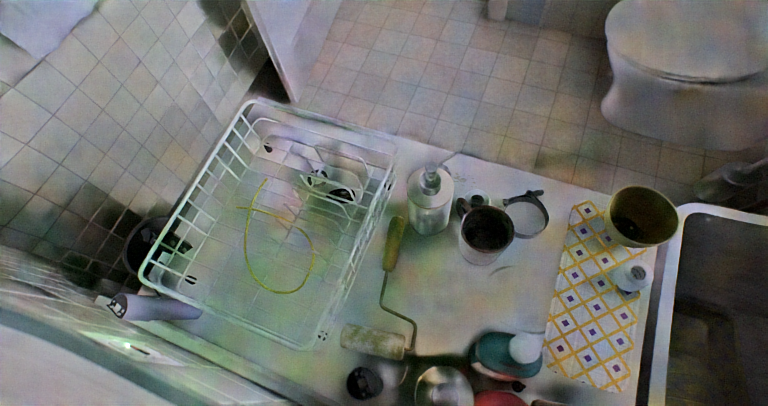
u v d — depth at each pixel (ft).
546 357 2.037
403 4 7.177
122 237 5.274
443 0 7.116
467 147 5.865
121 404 0.947
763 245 2.344
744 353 2.917
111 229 5.070
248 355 2.207
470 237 2.324
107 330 1.631
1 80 3.616
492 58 6.477
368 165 2.614
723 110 4.784
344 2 7.354
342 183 2.491
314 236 2.450
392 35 6.904
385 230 2.417
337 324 2.223
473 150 5.834
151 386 1.149
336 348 2.173
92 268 4.984
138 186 5.259
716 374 2.806
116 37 4.341
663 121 5.302
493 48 6.559
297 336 2.155
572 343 2.051
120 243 5.273
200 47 5.495
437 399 1.594
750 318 2.998
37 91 3.831
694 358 2.897
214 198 2.409
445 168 2.445
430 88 6.366
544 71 6.269
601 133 5.730
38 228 4.223
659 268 2.276
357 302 2.260
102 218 4.895
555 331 2.082
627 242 2.034
